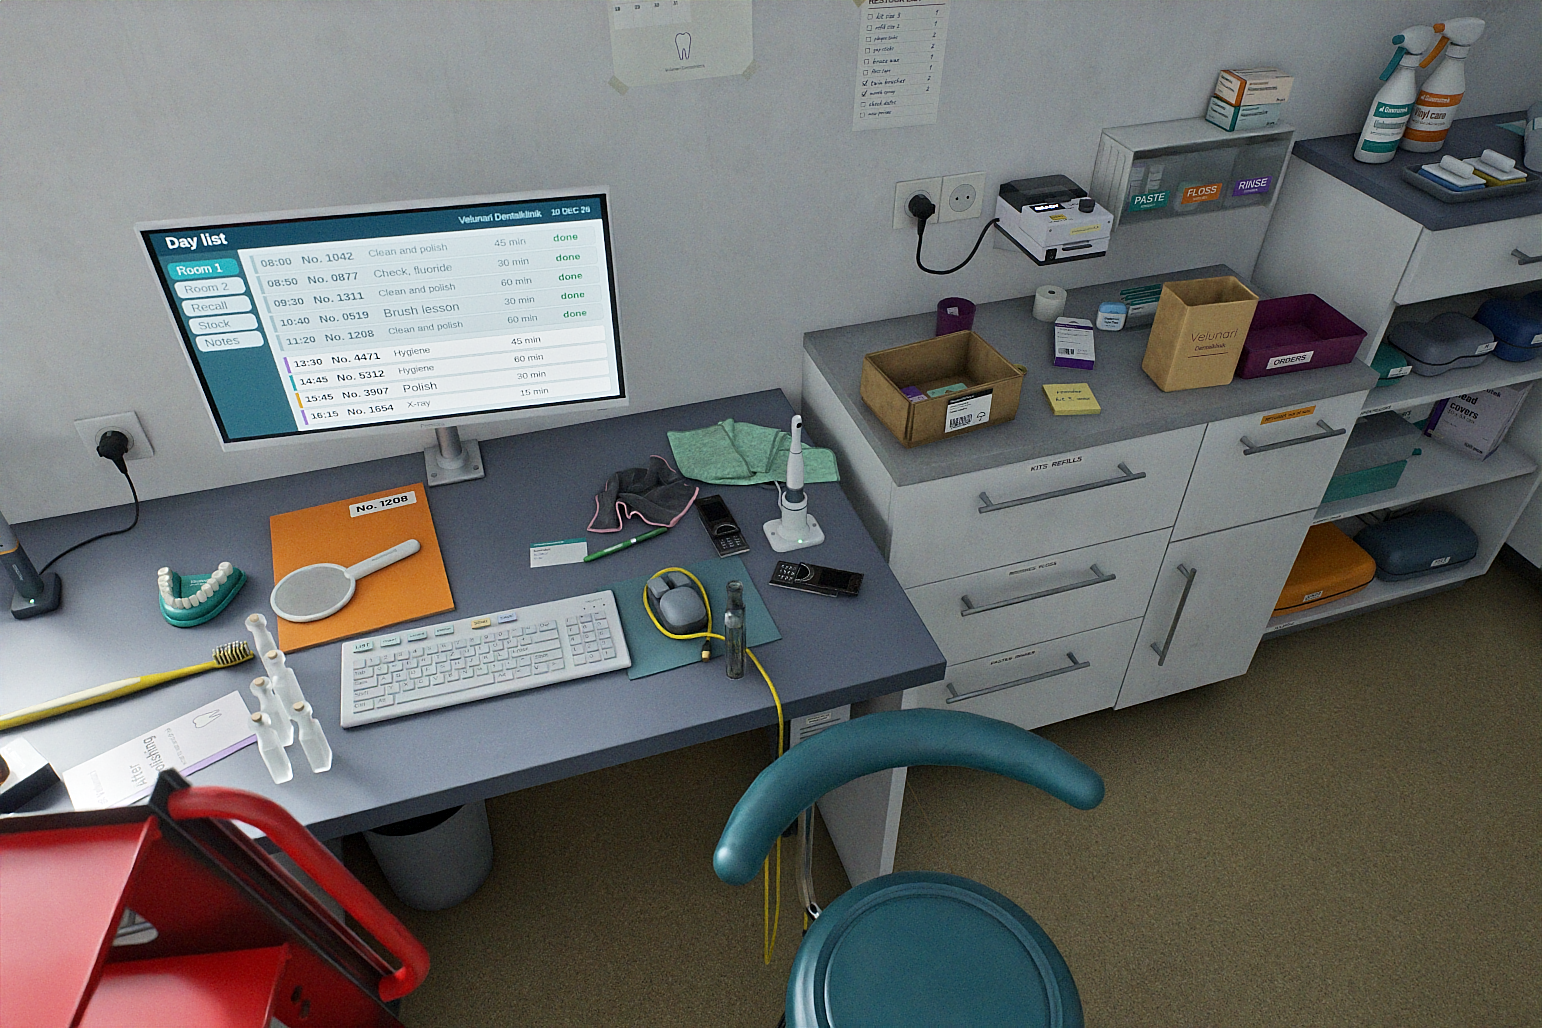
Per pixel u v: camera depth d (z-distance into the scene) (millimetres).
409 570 1576
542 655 1436
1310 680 2419
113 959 892
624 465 1787
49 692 1399
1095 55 1763
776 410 1916
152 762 1312
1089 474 1750
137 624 1495
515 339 1394
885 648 1472
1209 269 2116
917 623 1509
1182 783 2200
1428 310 2361
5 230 1407
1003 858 2062
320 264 1275
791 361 1948
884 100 1690
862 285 1895
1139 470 1785
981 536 1759
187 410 1639
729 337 1873
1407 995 1862
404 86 1455
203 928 878
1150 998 1854
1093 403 1728
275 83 1403
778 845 1593
